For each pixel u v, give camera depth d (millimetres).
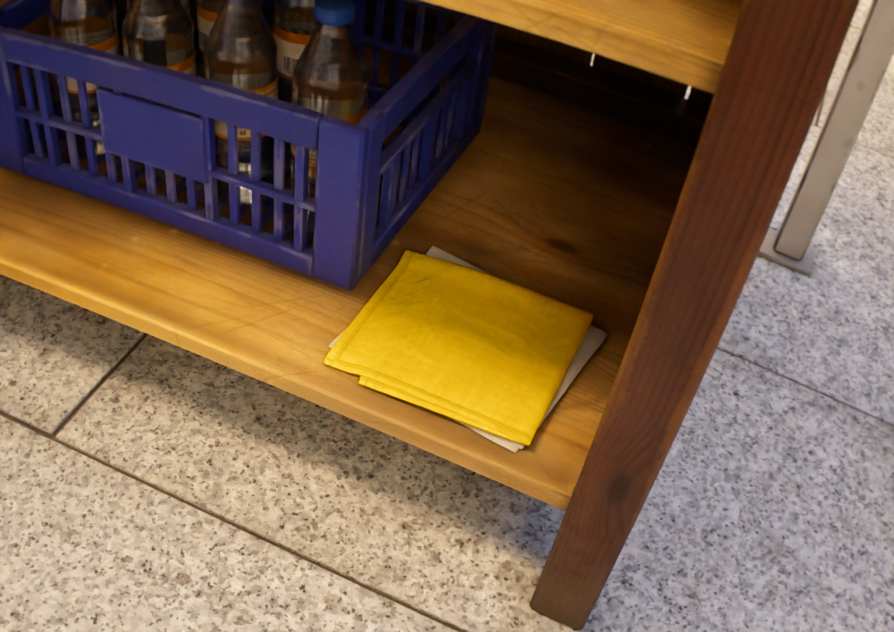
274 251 855
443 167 939
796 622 848
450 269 866
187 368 997
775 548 894
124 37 817
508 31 1091
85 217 916
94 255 884
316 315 845
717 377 1021
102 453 930
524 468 756
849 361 1050
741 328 1069
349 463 933
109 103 815
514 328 833
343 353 814
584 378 815
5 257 880
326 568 870
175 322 835
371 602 847
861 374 1038
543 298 842
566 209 950
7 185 945
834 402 1009
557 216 943
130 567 858
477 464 766
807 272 1129
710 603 857
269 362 811
